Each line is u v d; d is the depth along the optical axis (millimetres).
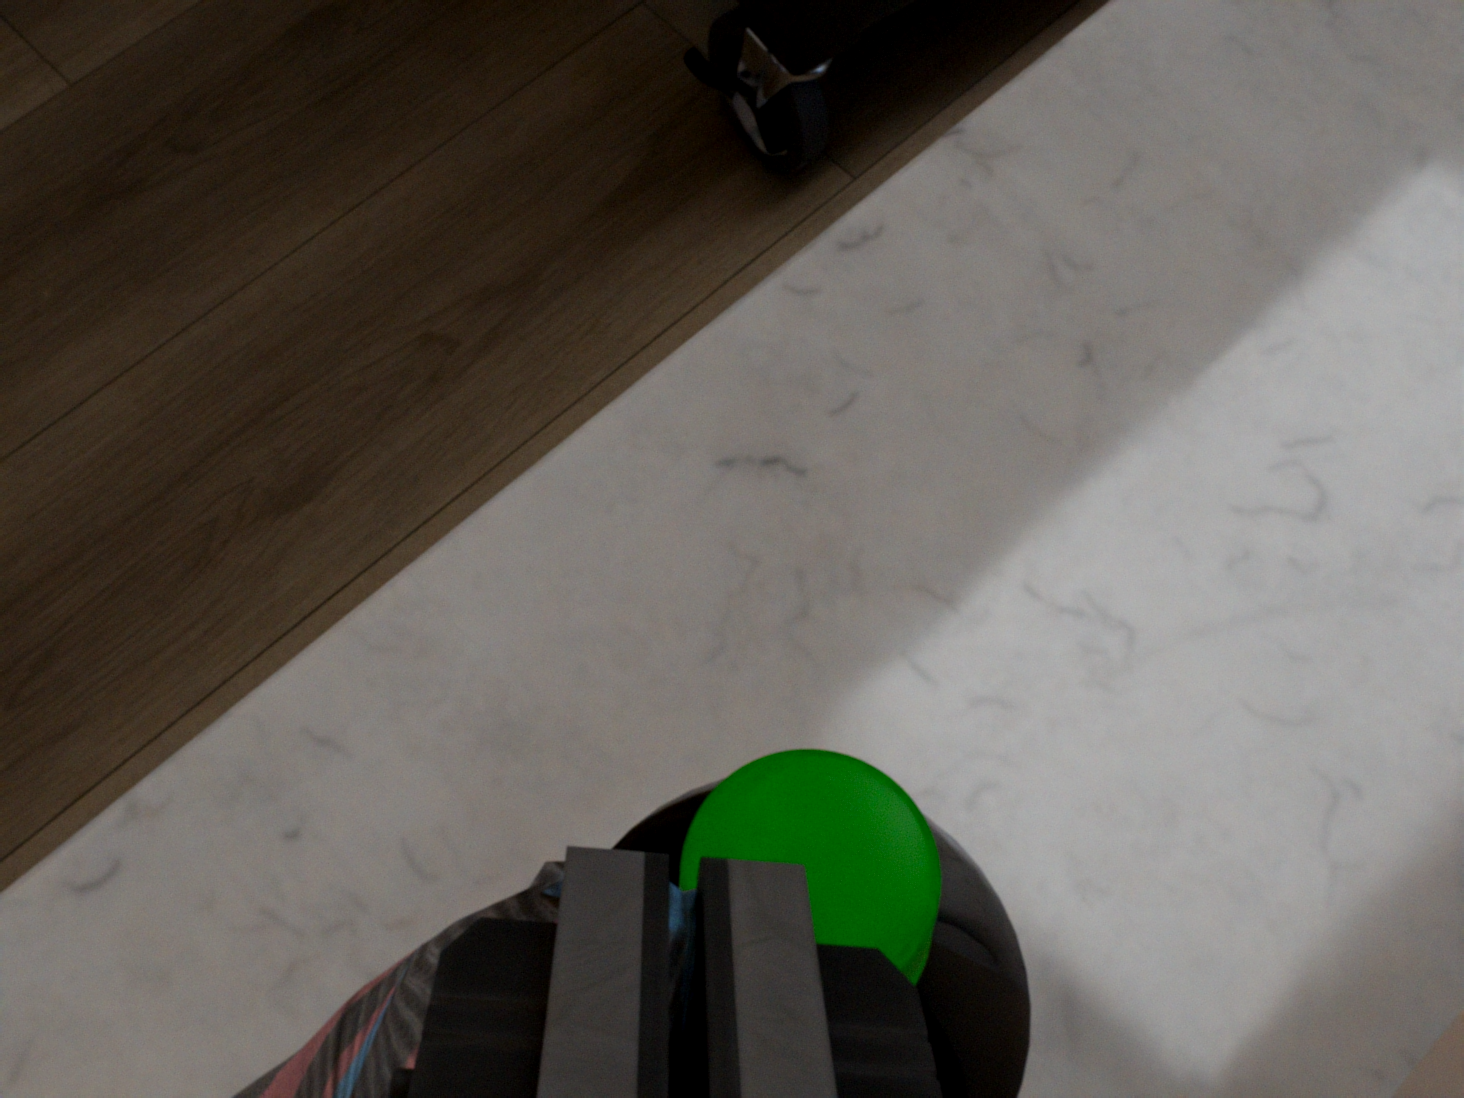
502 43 1528
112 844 440
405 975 142
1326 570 479
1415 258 523
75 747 1253
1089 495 487
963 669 465
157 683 1275
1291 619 473
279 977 427
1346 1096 421
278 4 1542
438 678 461
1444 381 505
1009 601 473
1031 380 502
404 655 463
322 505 1337
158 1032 421
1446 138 542
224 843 441
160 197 1453
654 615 469
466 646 465
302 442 1360
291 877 438
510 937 126
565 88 1509
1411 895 442
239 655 1285
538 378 1388
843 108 1506
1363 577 478
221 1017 423
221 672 1279
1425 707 463
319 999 425
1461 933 438
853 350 505
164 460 1351
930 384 501
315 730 454
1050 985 430
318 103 1497
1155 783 453
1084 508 486
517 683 461
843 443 493
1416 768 456
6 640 1286
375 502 1339
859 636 468
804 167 1479
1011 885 441
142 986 426
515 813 446
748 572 475
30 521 1327
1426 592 477
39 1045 420
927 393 500
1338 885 442
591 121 1495
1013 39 1542
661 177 1472
